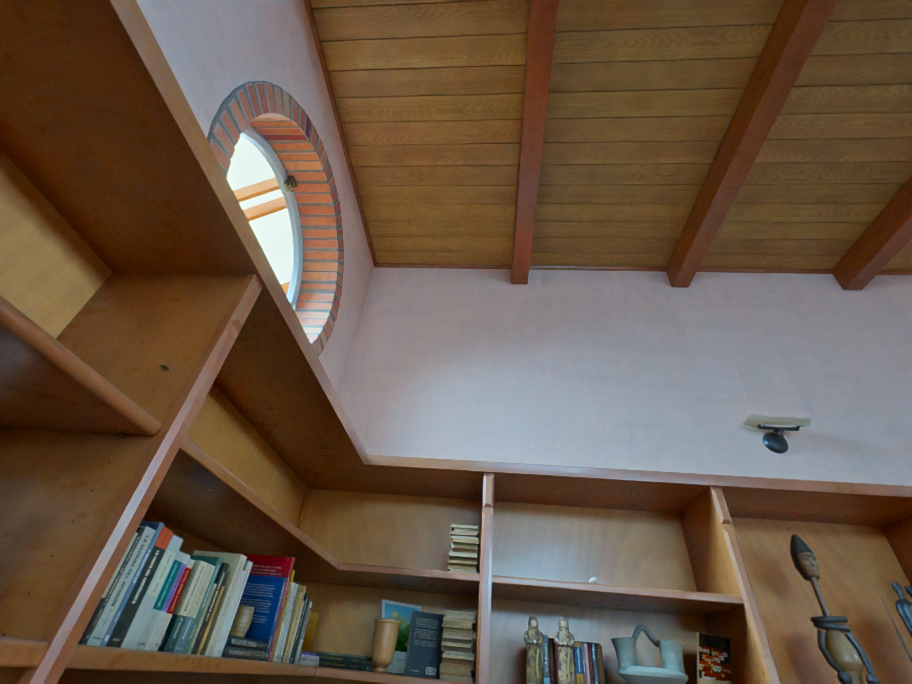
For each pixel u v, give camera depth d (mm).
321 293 2525
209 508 1119
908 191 2505
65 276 952
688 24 2028
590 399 2527
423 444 2405
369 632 1854
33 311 889
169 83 721
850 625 1777
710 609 1667
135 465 734
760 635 1459
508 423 2458
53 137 793
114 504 693
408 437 2437
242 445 1652
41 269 902
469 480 1980
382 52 2228
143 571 759
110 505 692
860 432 2307
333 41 2208
